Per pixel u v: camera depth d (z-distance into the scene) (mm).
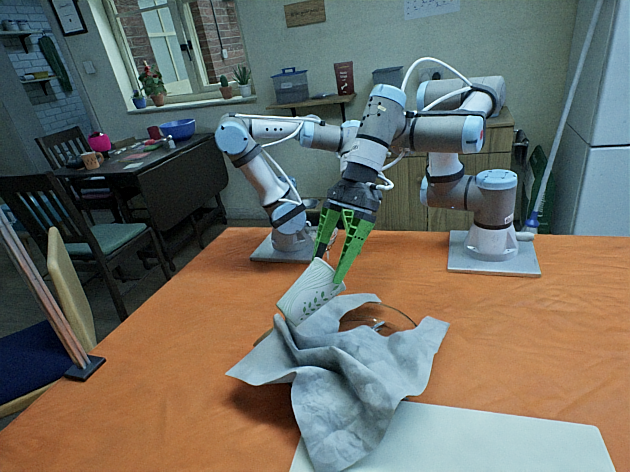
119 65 3034
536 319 777
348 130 930
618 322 740
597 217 1808
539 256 966
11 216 2212
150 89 2935
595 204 1783
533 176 2124
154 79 2915
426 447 575
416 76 2346
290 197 977
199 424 672
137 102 3058
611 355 676
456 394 651
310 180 2921
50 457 659
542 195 1977
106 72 3011
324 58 2459
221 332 883
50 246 1251
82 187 2598
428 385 674
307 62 2504
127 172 2223
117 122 3215
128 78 3118
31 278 717
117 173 2251
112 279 2052
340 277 645
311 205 2860
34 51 4374
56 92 4618
